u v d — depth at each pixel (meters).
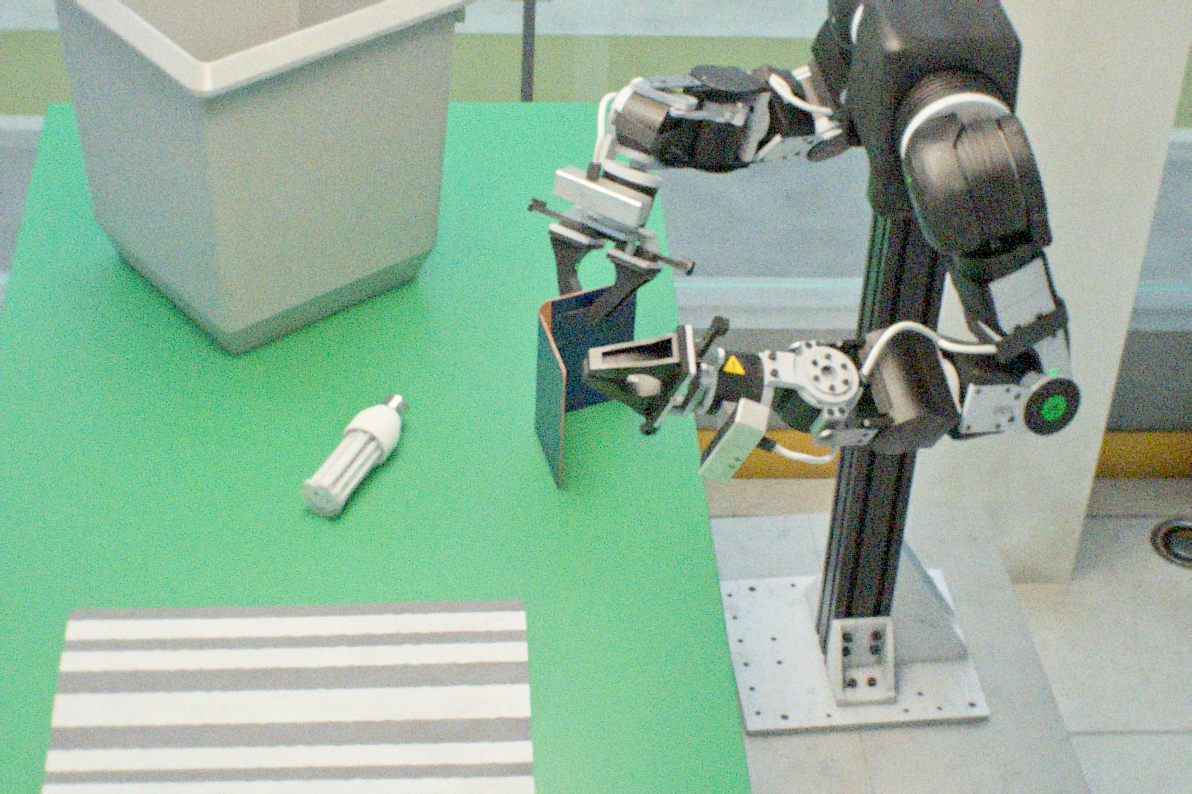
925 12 2.012
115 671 2.046
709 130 2.265
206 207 2.258
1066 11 2.711
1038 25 2.721
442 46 2.322
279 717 2.012
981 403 2.000
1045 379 2.020
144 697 2.023
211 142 2.197
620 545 2.201
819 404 1.935
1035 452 3.130
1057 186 2.864
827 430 1.952
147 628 2.089
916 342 2.006
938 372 2.000
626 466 2.290
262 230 2.302
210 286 2.332
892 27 1.989
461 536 2.202
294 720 2.010
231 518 2.208
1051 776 2.364
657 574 2.172
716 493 3.405
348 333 2.438
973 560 2.613
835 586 2.395
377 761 1.977
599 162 2.194
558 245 2.267
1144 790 2.986
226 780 1.953
